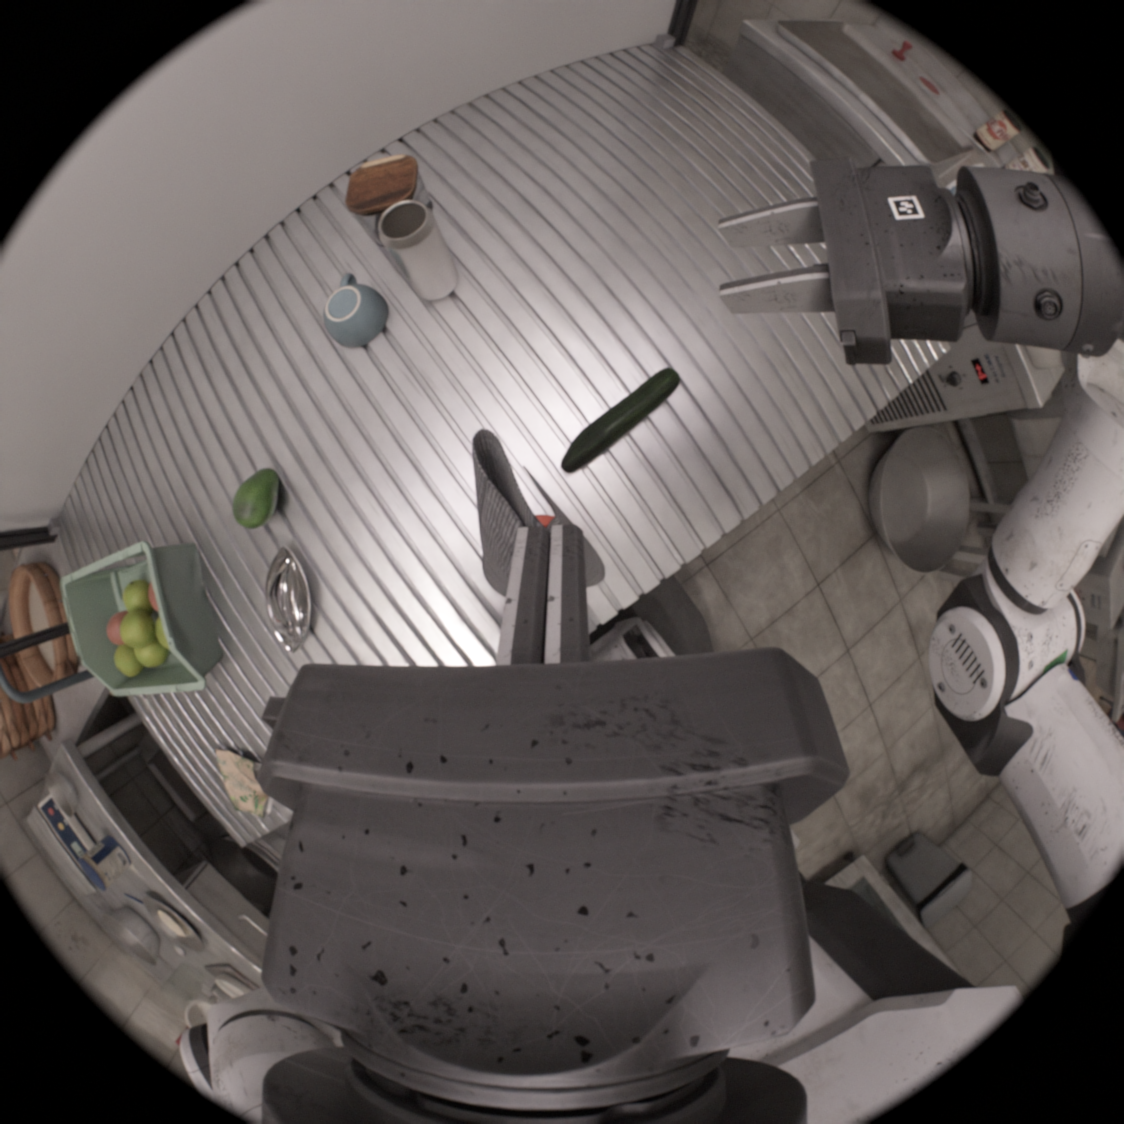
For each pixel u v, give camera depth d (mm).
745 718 63
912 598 1348
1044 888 798
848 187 125
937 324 129
